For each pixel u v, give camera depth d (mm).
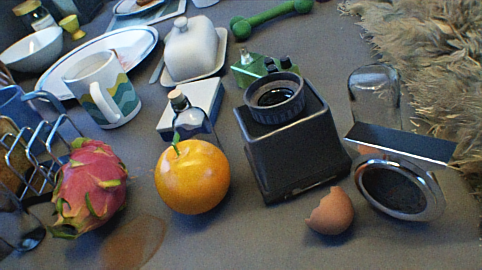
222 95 536
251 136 324
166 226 391
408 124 389
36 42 929
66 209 372
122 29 846
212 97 503
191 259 350
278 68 484
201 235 367
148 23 878
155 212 411
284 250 326
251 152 331
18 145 521
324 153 344
